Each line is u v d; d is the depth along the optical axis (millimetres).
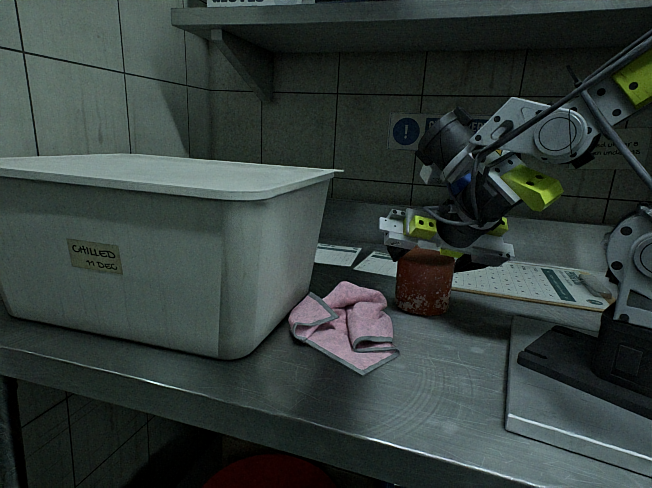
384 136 1003
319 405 416
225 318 460
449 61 925
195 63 1045
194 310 469
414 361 506
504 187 462
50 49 693
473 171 468
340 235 1061
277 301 546
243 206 413
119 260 476
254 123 1098
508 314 657
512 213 955
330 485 823
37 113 683
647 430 384
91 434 877
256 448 952
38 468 772
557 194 451
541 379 452
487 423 405
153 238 451
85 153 775
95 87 779
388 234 580
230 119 1116
